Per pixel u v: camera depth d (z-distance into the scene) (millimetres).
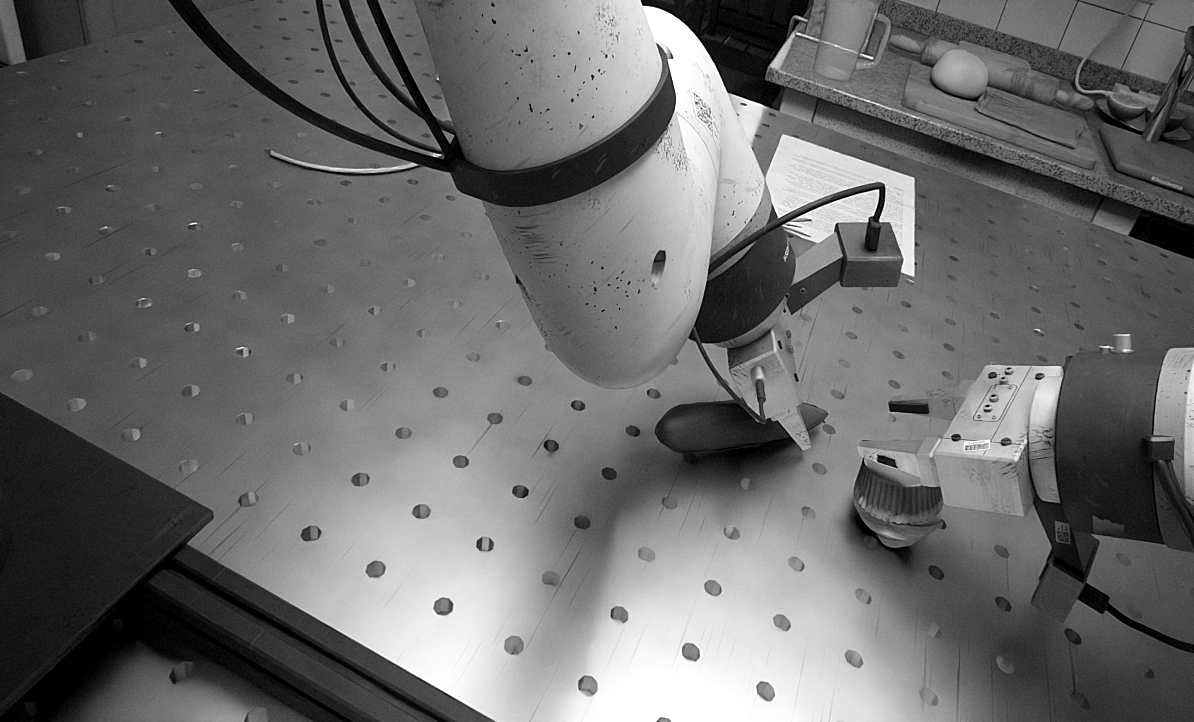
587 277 368
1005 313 927
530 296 396
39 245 680
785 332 626
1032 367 558
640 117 338
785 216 494
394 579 502
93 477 470
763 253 536
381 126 452
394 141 954
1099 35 1865
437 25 316
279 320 667
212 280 690
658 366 408
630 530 569
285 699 427
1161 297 1044
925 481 542
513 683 465
